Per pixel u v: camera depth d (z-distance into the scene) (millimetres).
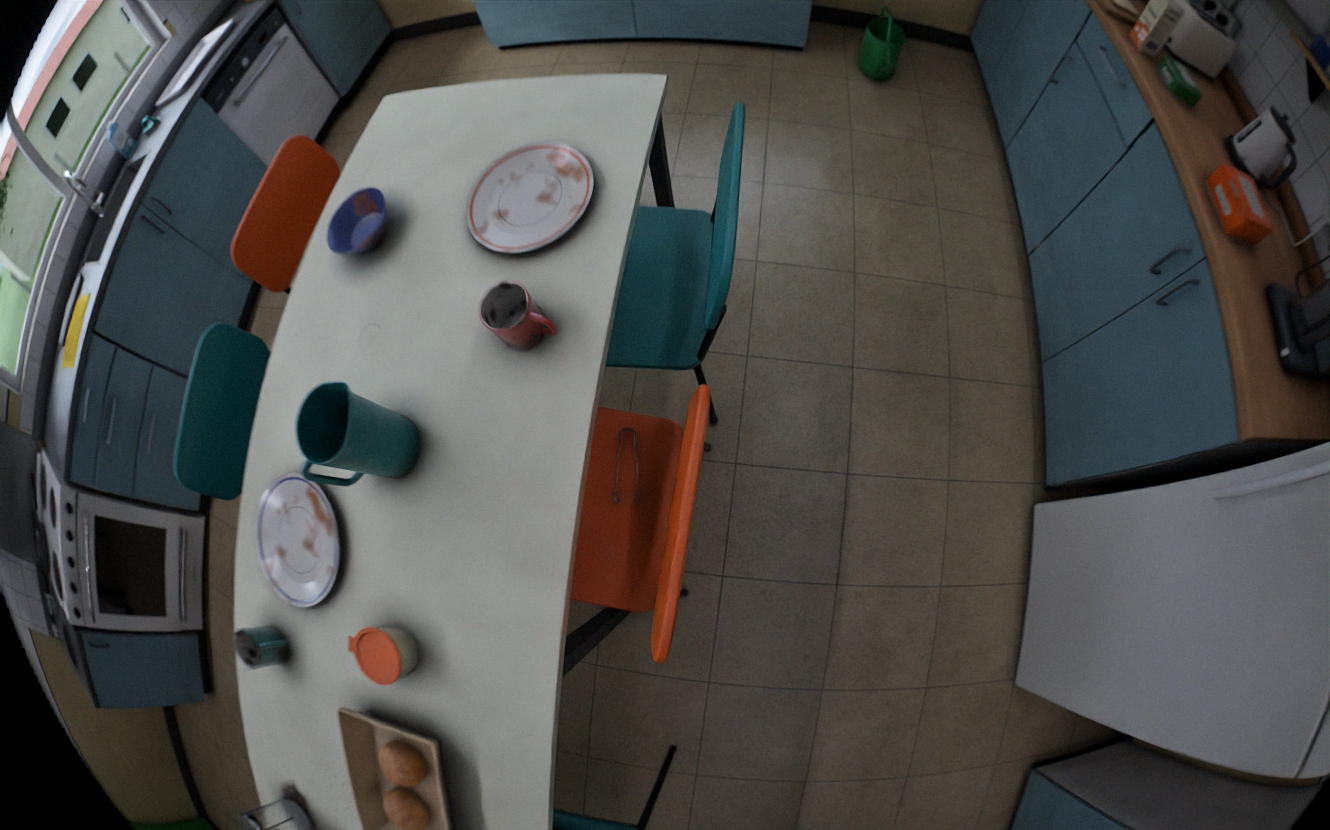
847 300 1605
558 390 755
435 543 681
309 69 1644
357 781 492
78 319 701
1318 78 385
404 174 908
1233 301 623
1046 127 1364
